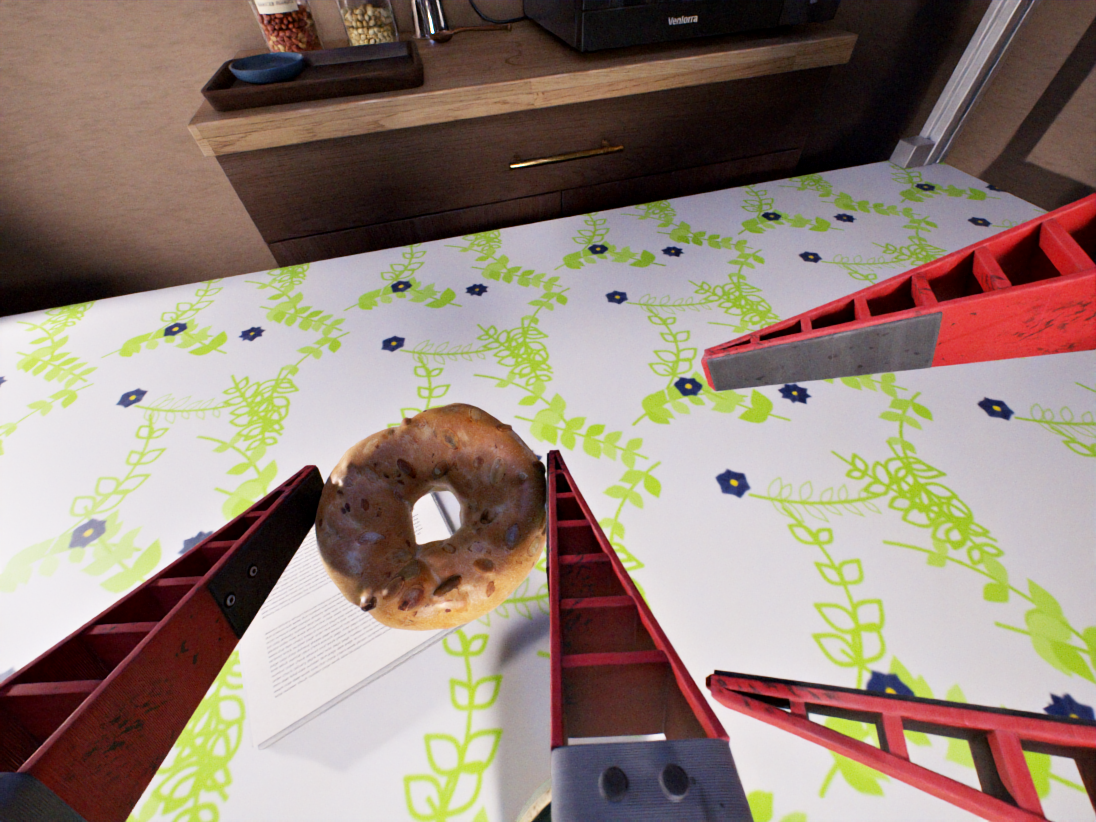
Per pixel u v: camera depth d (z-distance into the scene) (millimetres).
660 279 572
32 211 939
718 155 859
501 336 512
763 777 255
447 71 692
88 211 967
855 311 131
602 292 559
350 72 688
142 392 477
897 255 586
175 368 499
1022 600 310
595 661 90
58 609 332
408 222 779
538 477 168
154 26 798
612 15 654
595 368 473
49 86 814
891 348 127
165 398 470
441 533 346
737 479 380
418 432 167
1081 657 287
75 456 425
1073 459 380
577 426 424
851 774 254
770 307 527
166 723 104
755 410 428
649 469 390
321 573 330
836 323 137
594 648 109
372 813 252
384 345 510
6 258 985
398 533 164
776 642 299
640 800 68
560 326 520
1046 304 109
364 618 308
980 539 339
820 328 129
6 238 959
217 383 481
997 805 65
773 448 399
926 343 123
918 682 282
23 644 317
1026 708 271
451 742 271
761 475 382
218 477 403
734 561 335
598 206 863
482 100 651
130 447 429
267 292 588
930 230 622
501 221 827
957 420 411
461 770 263
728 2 685
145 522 376
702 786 69
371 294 576
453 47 794
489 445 168
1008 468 377
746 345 139
